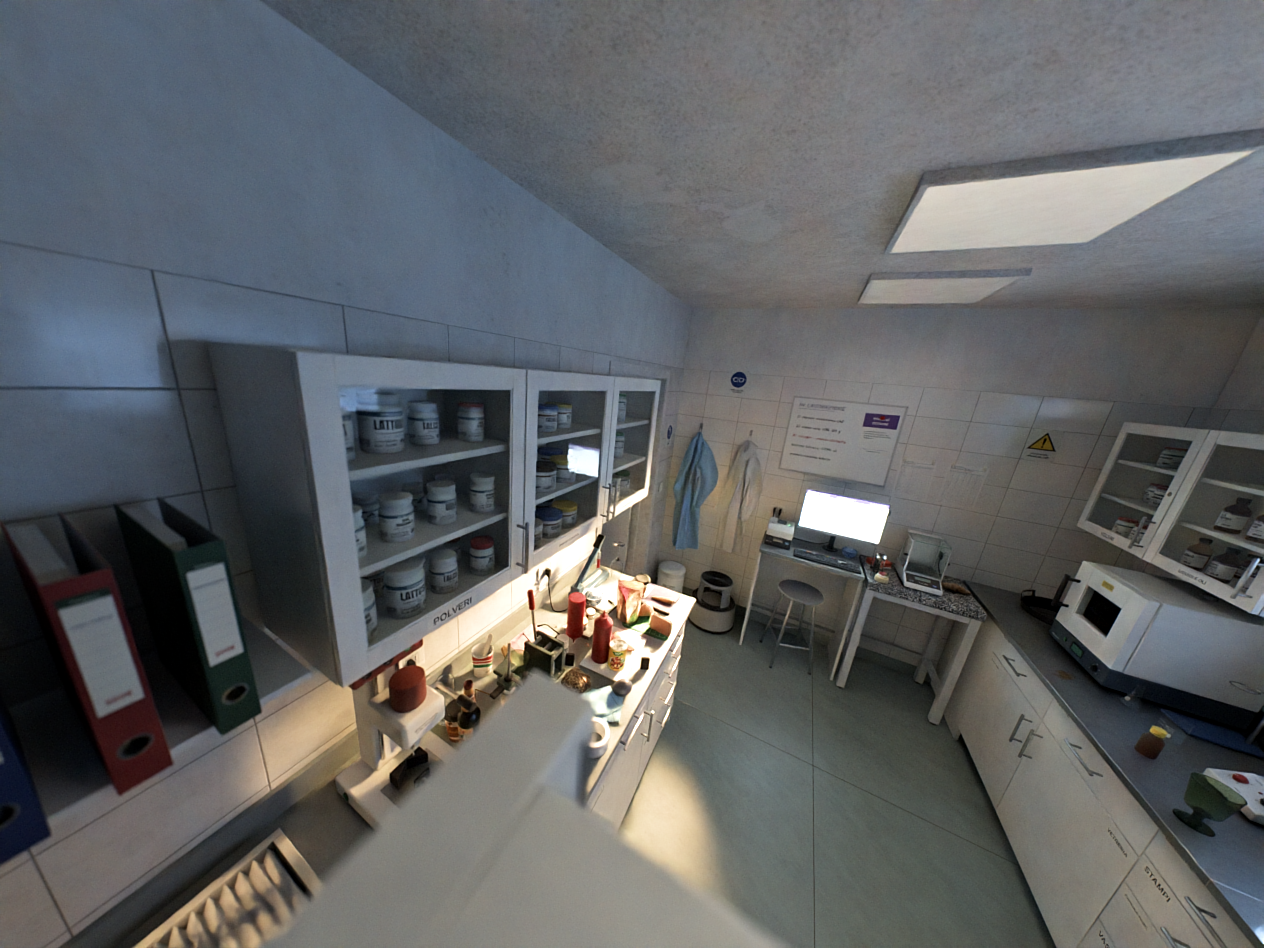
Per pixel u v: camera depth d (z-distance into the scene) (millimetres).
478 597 1023
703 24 648
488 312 1277
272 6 688
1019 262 1560
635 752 1680
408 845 169
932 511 2658
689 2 613
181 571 500
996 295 2041
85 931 709
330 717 1064
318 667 765
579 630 1635
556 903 155
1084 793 1463
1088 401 2200
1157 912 1149
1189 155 811
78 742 550
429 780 196
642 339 2418
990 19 596
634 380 1638
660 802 1900
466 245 1151
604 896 159
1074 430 2251
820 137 907
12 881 628
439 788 193
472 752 212
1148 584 1726
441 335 1133
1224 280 1555
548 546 1287
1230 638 1489
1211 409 1997
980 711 2200
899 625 2901
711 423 3276
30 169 522
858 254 1632
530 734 226
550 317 1569
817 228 1411
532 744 220
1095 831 1388
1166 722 1542
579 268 1678
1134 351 2084
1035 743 1752
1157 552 1749
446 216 1075
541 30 688
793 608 3262
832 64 704
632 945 146
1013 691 1969
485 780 198
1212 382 1981
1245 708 1508
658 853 1695
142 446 659
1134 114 756
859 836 1831
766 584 3300
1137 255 1395
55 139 534
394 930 144
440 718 984
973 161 945
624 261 2017
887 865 1727
